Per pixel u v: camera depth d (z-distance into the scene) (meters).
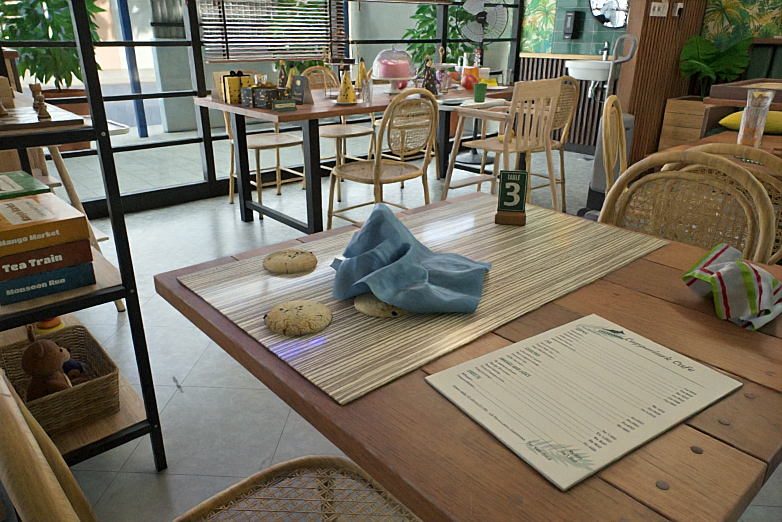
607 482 0.508
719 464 0.528
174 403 1.845
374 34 7.610
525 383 0.637
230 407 1.825
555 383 0.637
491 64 6.320
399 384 0.641
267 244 3.204
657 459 0.533
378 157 2.653
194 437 1.692
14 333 1.940
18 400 0.613
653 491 0.496
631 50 3.216
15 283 1.264
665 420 0.579
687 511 0.476
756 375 0.663
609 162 2.264
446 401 0.612
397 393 0.625
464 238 1.082
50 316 1.266
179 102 6.570
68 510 0.380
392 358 0.686
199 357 2.101
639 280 0.912
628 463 0.527
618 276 0.926
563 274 0.925
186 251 3.097
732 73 4.258
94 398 1.476
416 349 0.705
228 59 3.776
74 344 1.737
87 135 1.214
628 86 4.114
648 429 0.566
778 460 0.560
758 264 0.976
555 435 0.556
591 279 0.907
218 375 1.993
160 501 1.466
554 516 0.470
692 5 4.356
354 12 7.802
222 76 3.037
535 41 5.681
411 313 0.795
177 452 1.633
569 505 0.480
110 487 1.510
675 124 4.470
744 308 0.760
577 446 0.542
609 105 2.272
